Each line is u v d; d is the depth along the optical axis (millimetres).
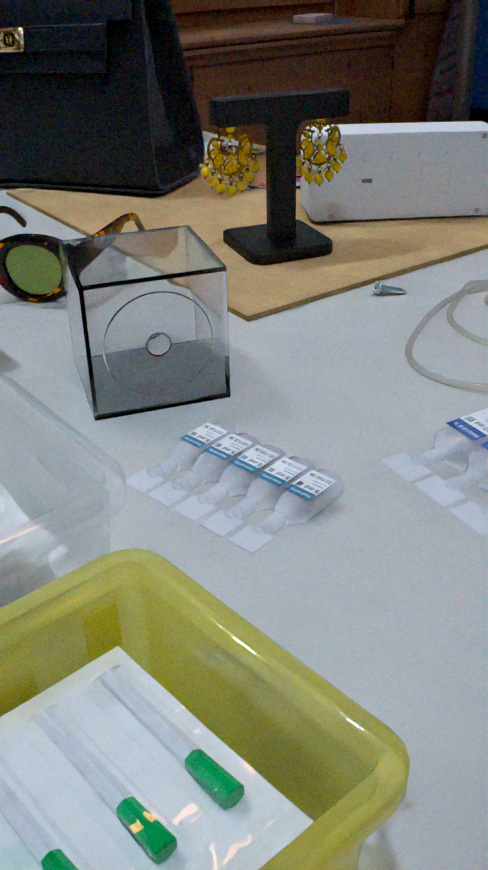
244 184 636
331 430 436
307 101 609
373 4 2885
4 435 438
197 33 2486
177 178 832
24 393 478
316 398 466
